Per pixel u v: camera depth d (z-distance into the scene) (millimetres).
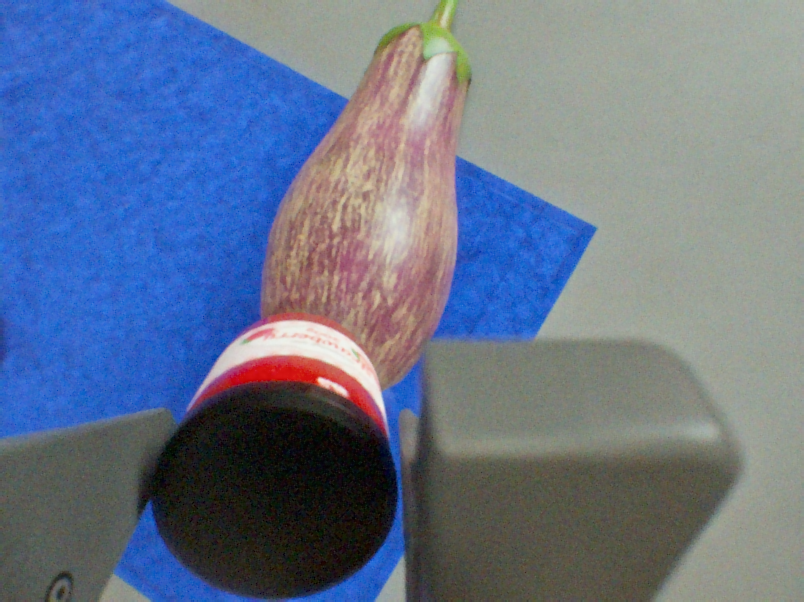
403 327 225
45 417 356
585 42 328
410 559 61
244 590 138
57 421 354
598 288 321
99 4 364
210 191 348
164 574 341
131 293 352
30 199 364
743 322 310
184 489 128
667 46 322
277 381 131
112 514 121
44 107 366
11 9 372
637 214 320
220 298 344
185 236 349
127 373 350
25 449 94
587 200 324
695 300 314
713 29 319
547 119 329
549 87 329
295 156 342
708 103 318
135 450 130
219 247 346
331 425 128
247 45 349
